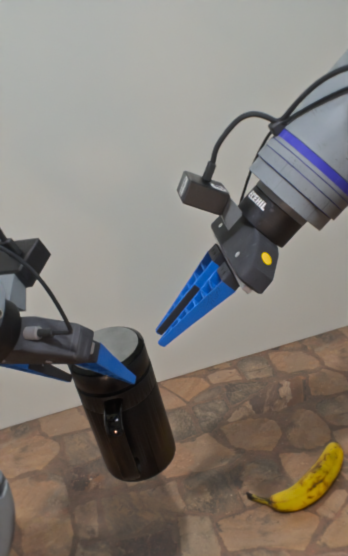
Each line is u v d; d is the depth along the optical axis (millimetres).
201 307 618
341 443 1092
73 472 1126
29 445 1216
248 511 983
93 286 1218
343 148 549
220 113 1161
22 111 1056
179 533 964
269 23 1125
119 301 1247
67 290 1205
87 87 1073
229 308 1331
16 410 1271
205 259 670
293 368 1321
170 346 1323
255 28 1120
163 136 1146
